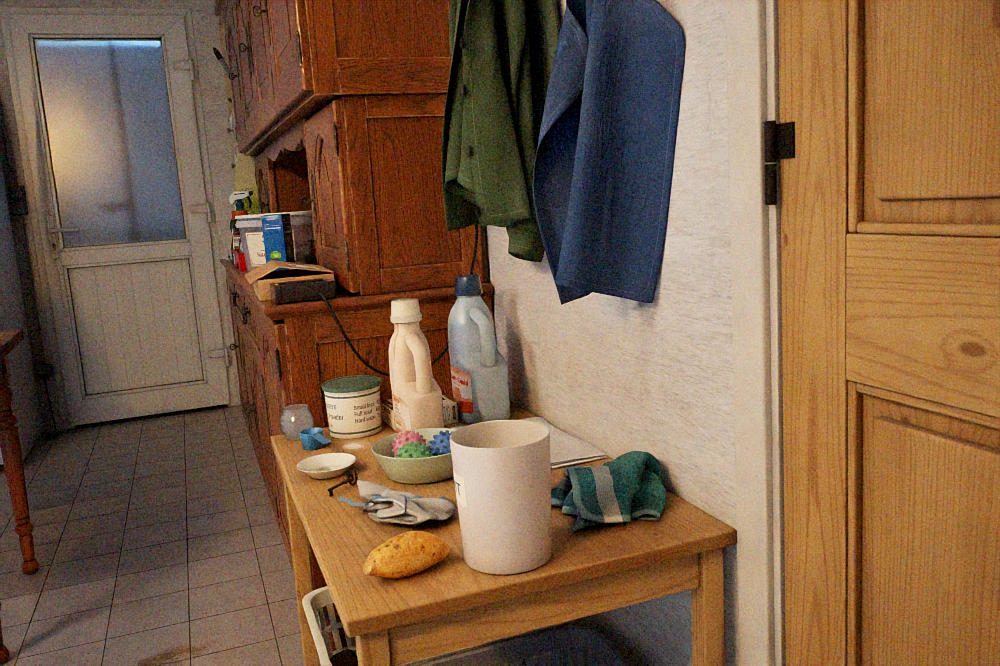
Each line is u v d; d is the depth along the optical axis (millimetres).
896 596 899
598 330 1478
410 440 1462
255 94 2669
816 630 1022
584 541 1130
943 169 781
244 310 2544
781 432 1041
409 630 1008
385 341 1892
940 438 822
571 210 1232
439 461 1376
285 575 2479
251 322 2470
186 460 3691
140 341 4436
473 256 1864
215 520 2955
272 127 2535
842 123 886
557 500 1251
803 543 1026
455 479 1062
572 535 1152
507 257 1852
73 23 4119
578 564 1062
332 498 1357
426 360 1544
